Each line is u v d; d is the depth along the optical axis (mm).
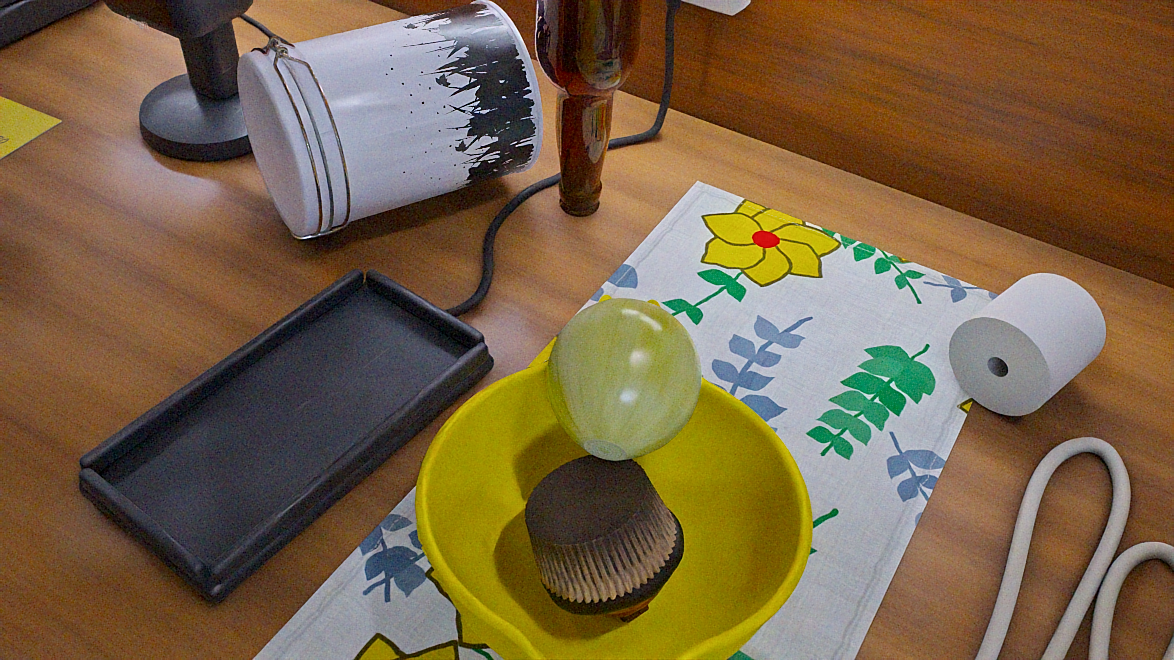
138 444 521
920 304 638
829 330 618
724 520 491
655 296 633
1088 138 635
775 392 581
